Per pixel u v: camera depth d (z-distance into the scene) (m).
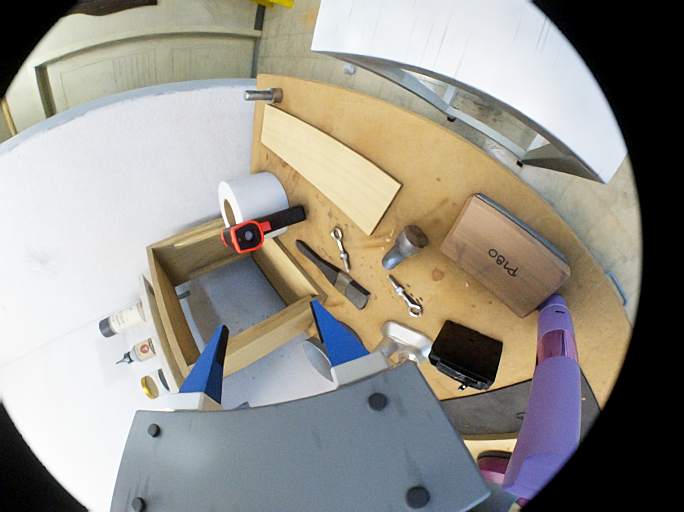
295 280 0.476
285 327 0.381
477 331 0.169
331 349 0.090
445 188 0.160
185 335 0.379
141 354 0.378
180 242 0.450
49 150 0.150
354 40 0.155
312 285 0.424
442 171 0.155
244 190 0.353
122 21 0.474
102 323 0.377
